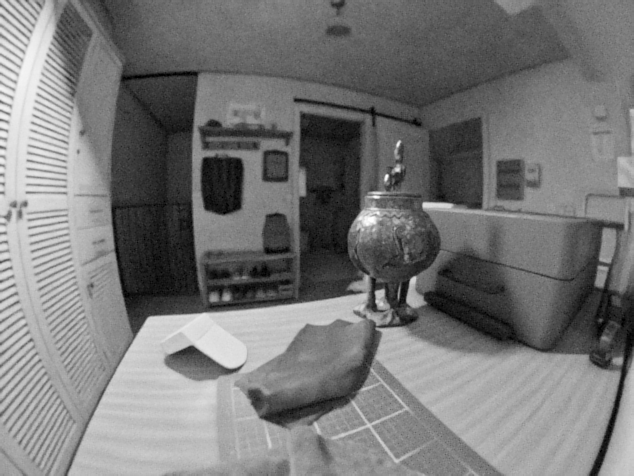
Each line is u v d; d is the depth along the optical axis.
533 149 1.611
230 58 1.814
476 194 5.192
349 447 0.161
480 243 0.375
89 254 0.884
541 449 0.108
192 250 2.241
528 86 1.491
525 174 1.734
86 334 0.762
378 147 2.602
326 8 1.231
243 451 0.156
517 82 1.588
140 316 1.728
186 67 1.825
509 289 0.318
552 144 1.418
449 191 6.027
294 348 0.326
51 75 0.420
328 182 5.084
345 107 2.551
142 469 0.108
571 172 1.292
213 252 2.309
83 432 0.497
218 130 1.964
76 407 0.502
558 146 1.366
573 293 0.245
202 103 2.036
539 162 1.576
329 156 5.014
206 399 0.217
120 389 0.195
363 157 2.809
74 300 0.713
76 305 0.723
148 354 0.277
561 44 0.909
